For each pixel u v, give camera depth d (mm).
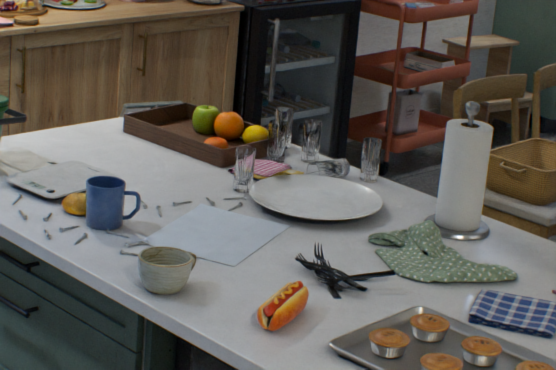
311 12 5469
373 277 2513
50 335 2800
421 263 2633
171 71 5140
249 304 2401
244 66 5385
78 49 4792
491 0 7234
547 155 4850
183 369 2569
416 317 2330
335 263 2628
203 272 2527
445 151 2812
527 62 7177
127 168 3091
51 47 4704
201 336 2267
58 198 2838
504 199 4566
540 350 2312
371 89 6724
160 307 2355
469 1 6260
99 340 2655
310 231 2791
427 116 6676
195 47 5193
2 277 2890
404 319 2380
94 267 2505
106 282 2447
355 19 5674
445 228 2840
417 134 6487
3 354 2958
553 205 4548
